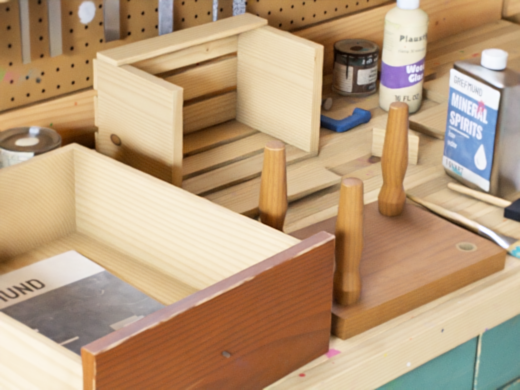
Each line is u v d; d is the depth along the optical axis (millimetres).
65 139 2071
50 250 1810
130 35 2085
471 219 1939
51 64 2003
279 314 1527
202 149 2115
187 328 1418
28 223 1795
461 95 1998
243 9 2183
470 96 1981
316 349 1601
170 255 1746
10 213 1768
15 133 1914
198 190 1978
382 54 2262
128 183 1759
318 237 1555
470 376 1818
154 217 1745
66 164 1812
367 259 1766
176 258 1739
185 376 1440
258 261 1639
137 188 1750
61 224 1839
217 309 1445
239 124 2195
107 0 1995
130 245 1794
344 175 2057
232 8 2209
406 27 2208
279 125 2137
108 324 1636
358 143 2162
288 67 2087
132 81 1929
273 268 1493
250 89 2162
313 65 2047
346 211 1614
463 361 1795
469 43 2583
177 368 1426
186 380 1443
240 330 1484
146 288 1728
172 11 2126
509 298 1777
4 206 1757
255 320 1498
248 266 1654
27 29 1917
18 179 1760
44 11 1965
